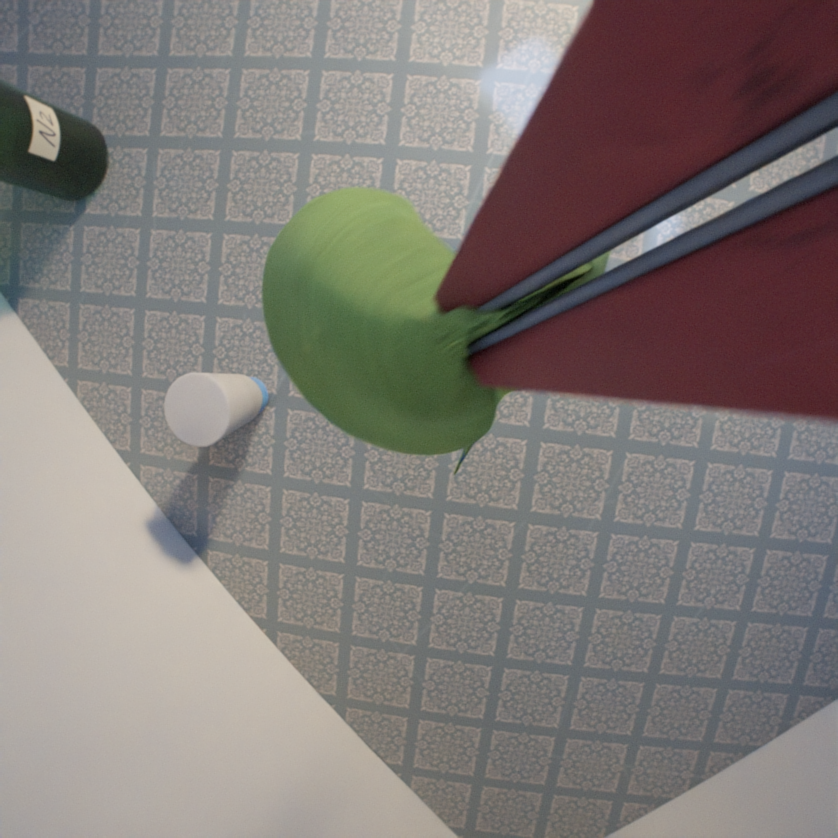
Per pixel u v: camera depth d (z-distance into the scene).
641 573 0.548
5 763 0.309
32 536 0.423
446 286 0.062
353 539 0.567
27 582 0.394
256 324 0.545
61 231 0.549
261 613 0.589
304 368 0.113
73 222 0.546
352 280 0.082
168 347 0.556
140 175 0.533
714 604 0.546
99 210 0.542
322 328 0.093
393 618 0.576
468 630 0.571
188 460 0.571
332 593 0.578
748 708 0.560
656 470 0.532
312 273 0.097
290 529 0.572
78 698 0.370
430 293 0.072
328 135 0.513
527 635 0.567
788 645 0.546
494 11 0.484
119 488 0.547
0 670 0.339
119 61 0.518
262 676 0.544
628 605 0.554
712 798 0.551
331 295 0.087
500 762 0.592
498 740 0.588
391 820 0.546
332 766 0.535
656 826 0.566
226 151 0.523
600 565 0.550
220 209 0.532
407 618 0.575
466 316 0.060
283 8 0.499
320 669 0.593
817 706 0.553
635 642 0.559
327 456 0.557
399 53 0.497
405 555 0.565
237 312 0.545
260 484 0.568
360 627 0.581
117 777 0.356
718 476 0.528
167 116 0.523
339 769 0.540
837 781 0.482
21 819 0.299
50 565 0.421
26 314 0.565
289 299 0.108
